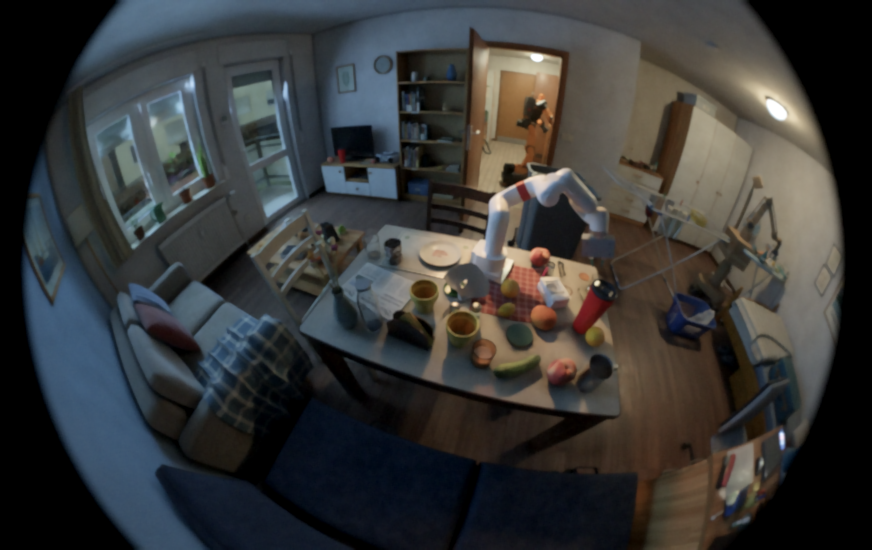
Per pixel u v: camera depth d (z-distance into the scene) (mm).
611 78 1692
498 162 4676
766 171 941
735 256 1201
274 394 962
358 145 3016
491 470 692
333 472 660
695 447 722
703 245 2418
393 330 783
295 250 1147
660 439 890
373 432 806
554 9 1341
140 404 392
